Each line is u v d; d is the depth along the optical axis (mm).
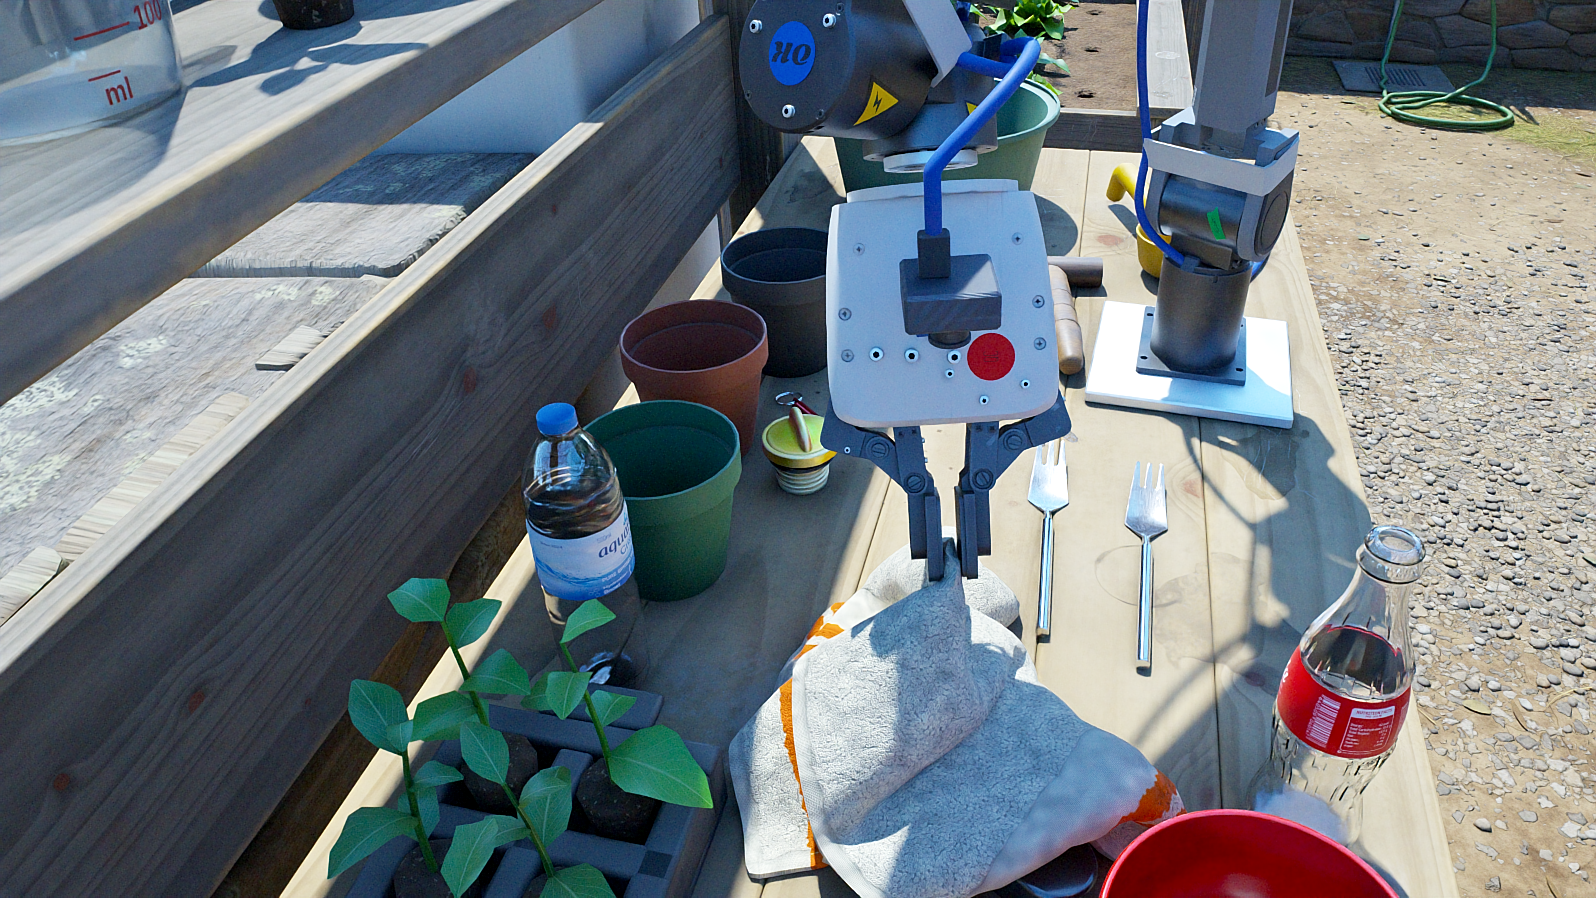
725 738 581
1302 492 725
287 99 324
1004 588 623
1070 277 958
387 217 933
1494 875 1413
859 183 1061
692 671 621
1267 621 631
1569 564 1891
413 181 1000
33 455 686
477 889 472
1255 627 627
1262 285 962
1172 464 757
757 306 826
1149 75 2590
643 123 983
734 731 584
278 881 775
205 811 536
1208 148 3544
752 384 748
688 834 489
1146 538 685
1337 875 424
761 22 425
